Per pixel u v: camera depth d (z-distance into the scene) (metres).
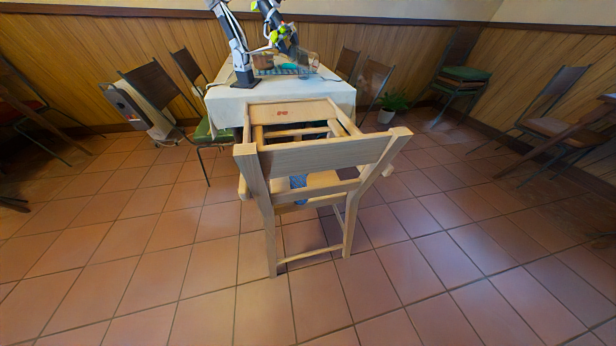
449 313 0.755
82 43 1.217
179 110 1.742
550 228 1.084
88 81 1.391
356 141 0.287
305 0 1.313
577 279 0.871
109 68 1.358
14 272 0.822
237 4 1.244
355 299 0.782
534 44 1.503
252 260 0.893
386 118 2.013
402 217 1.112
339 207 1.157
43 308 0.728
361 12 1.455
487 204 1.212
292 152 0.271
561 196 1.289
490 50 1.796
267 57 0.950
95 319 0.707
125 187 1.232
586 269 0.907
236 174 1.364
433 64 2.011
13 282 0.793
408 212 1.142
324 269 0.870
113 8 1.114
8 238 0.941
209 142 1.006
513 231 1.060
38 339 0.660
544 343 0.693
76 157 1.459
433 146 1.749
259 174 0.288
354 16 1.451
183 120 1.822
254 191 0.338
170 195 1.189
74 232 0.975
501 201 1.236
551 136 1.155
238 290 0.794
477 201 1.229
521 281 0.856
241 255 0.909
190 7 1.202
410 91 2.246
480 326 0.725
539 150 1.134
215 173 1.364
